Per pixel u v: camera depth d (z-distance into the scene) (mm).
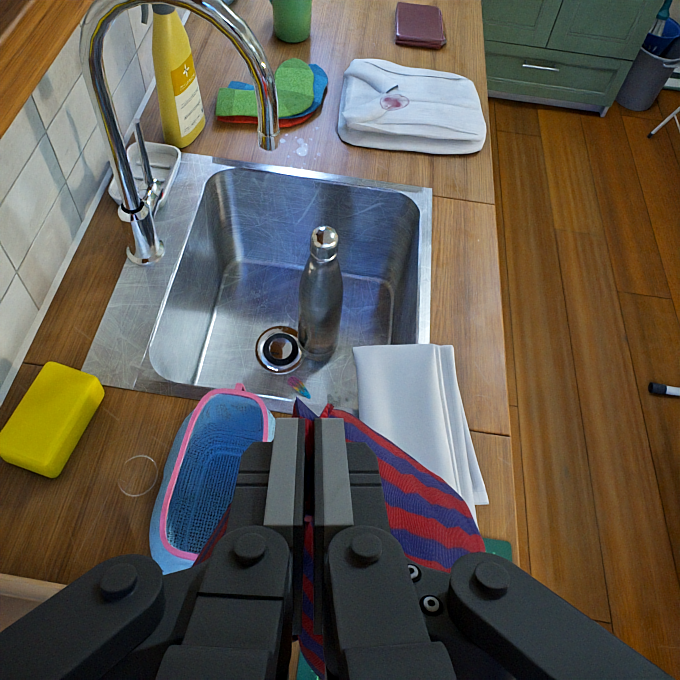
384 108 960
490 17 2292
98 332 718
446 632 79
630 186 2335
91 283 761
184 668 61
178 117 879
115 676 75
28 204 673
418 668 62
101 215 829
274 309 994
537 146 2435
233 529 96
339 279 806
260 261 1047
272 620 73
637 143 2495
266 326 973
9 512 593
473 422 687
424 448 597
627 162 2418
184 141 913
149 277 771
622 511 1579
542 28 2294
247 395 564
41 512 595
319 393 910
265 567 82
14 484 609
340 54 1099
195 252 858
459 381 717
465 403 701
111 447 639
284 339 957
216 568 81
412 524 148
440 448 594
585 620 75
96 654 69
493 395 710
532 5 2237
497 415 695
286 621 86
